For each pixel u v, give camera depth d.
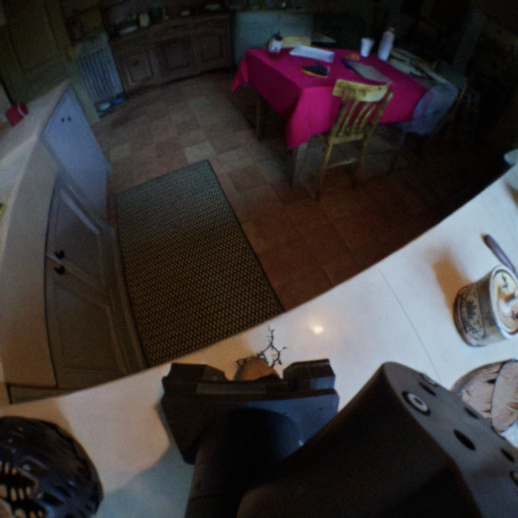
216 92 2.249
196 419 0.109
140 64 1.968
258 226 1.413
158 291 1.197
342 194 1.560
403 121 1.268
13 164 0.509
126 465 0.175
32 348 0.335
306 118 1.009
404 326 0.277
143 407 0.220
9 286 0.325
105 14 1.261
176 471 0.183
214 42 2.147
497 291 0.221
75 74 1.421
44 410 0.185
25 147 0.530
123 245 1.319
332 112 1.032
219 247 1.334
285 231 1.403
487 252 0.339
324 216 1.464
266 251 1.336
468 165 1.946
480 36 1.694
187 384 0.123
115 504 0.135
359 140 1.891
